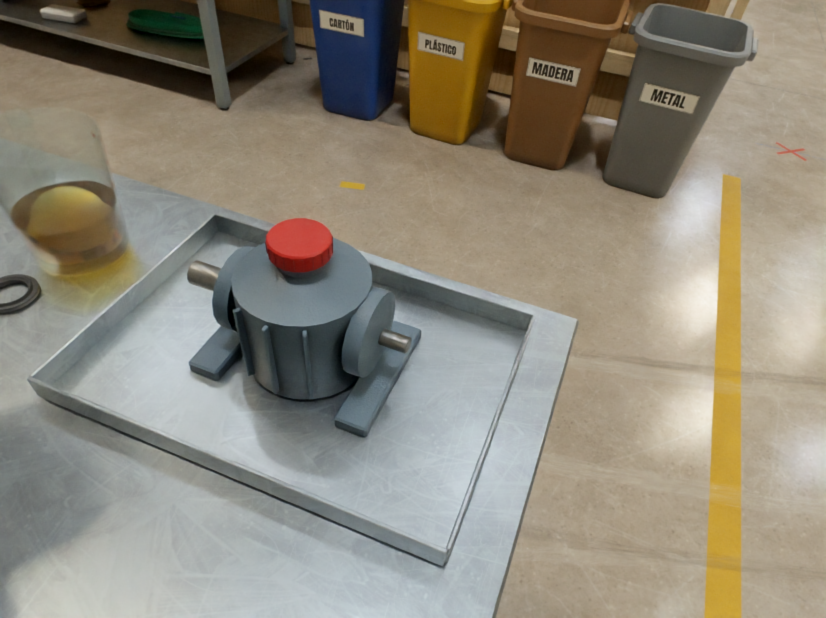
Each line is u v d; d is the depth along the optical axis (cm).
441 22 224.9
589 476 150.3
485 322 64.0
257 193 225.3
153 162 234.6
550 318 65.7
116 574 43.3
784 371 181.2
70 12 277.7
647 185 240.9
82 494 47.4
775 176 264.7
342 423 52.2
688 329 191.0
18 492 47.1
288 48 300.9
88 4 295.3
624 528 141.1
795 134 295.7
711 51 195.6
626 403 167.7
